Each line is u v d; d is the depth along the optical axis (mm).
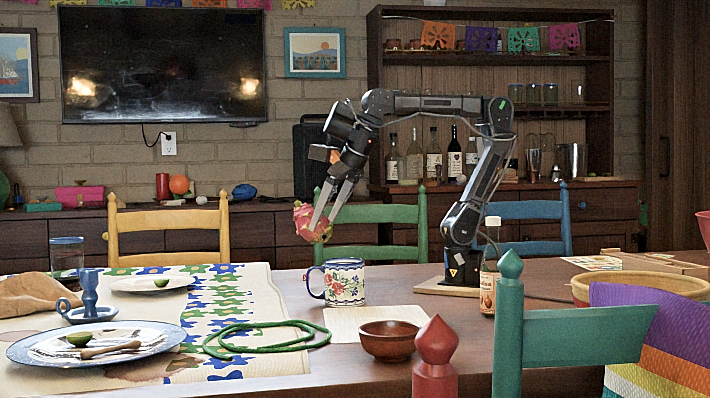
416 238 3214
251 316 1347
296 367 1000
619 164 3917
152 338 1148
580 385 1005
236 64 3411
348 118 1493
